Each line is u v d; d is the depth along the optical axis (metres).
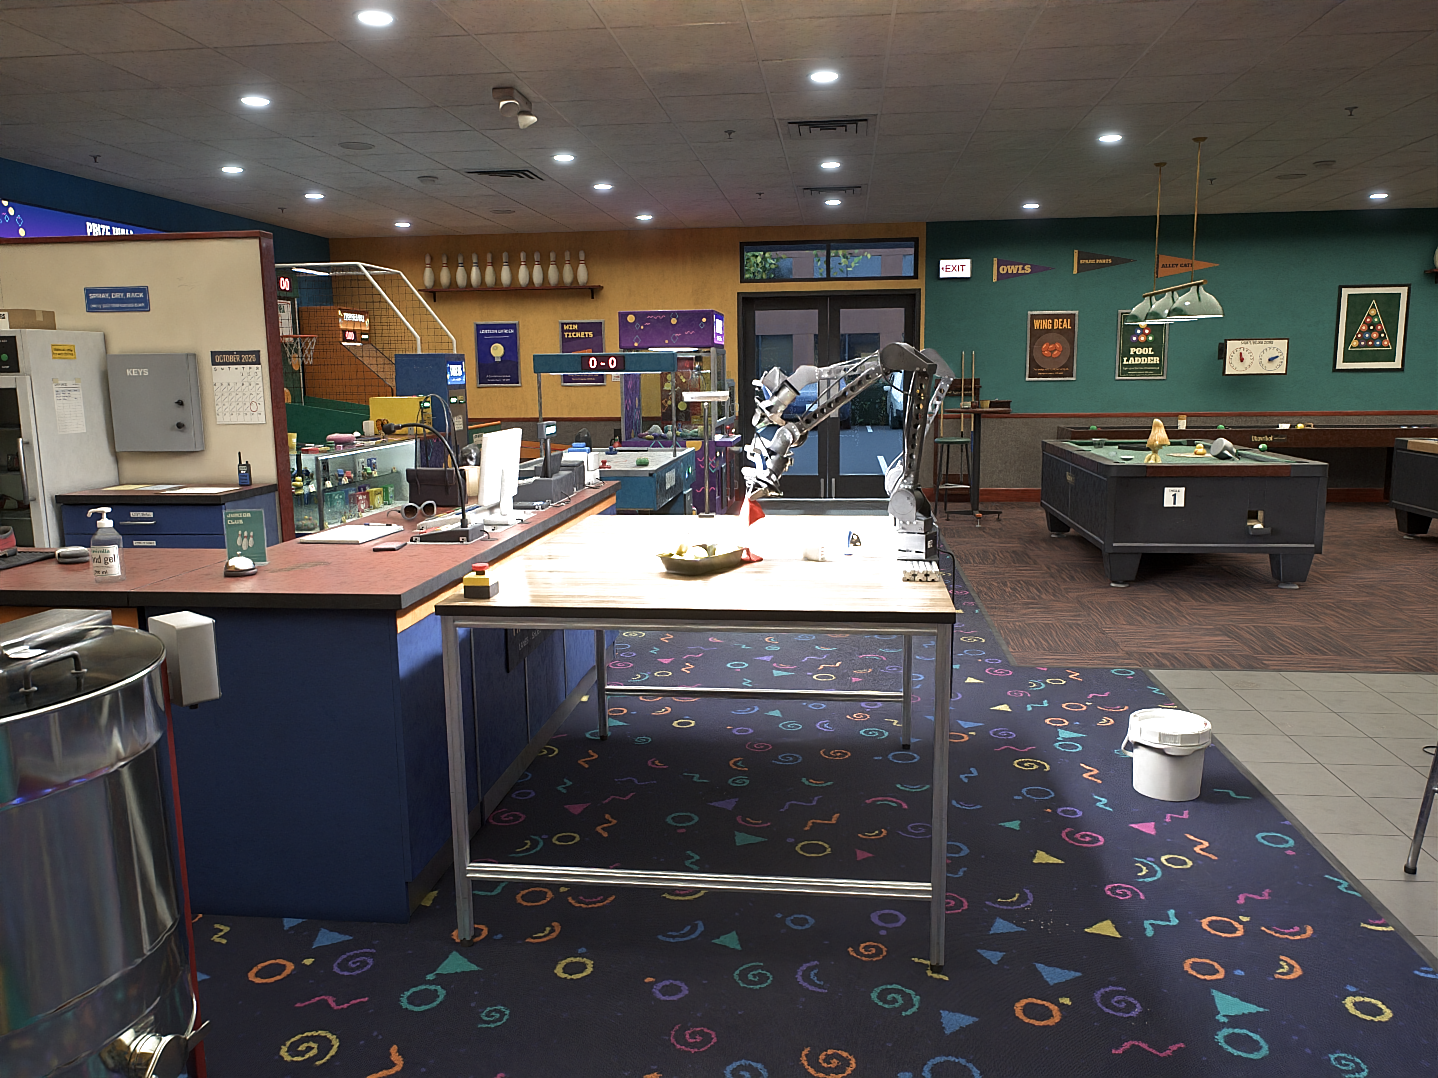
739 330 11.422
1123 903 2.908
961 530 9.464
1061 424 11.215
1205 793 3.640
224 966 2.656
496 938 2.771
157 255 5.281
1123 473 6.788
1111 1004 2.451
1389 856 3.162
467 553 3.255
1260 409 10.970
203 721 2.822
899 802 3.598
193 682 1.790
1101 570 7.563
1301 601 6.511
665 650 5.573
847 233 11.153
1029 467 11.321
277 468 5.377
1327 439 10.207
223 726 2.817
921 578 2.785
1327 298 10.733
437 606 2.582
